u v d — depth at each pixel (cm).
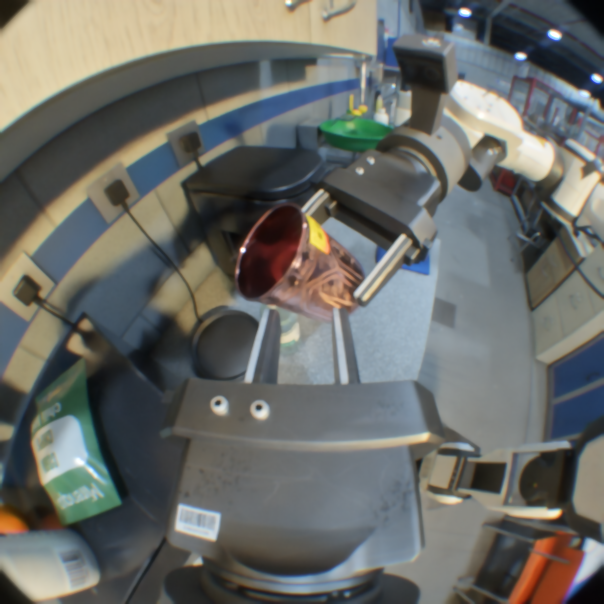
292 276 13.4
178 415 7.1
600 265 64.1
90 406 18.2
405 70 11.0
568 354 95.1
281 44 15.0
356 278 17.3
